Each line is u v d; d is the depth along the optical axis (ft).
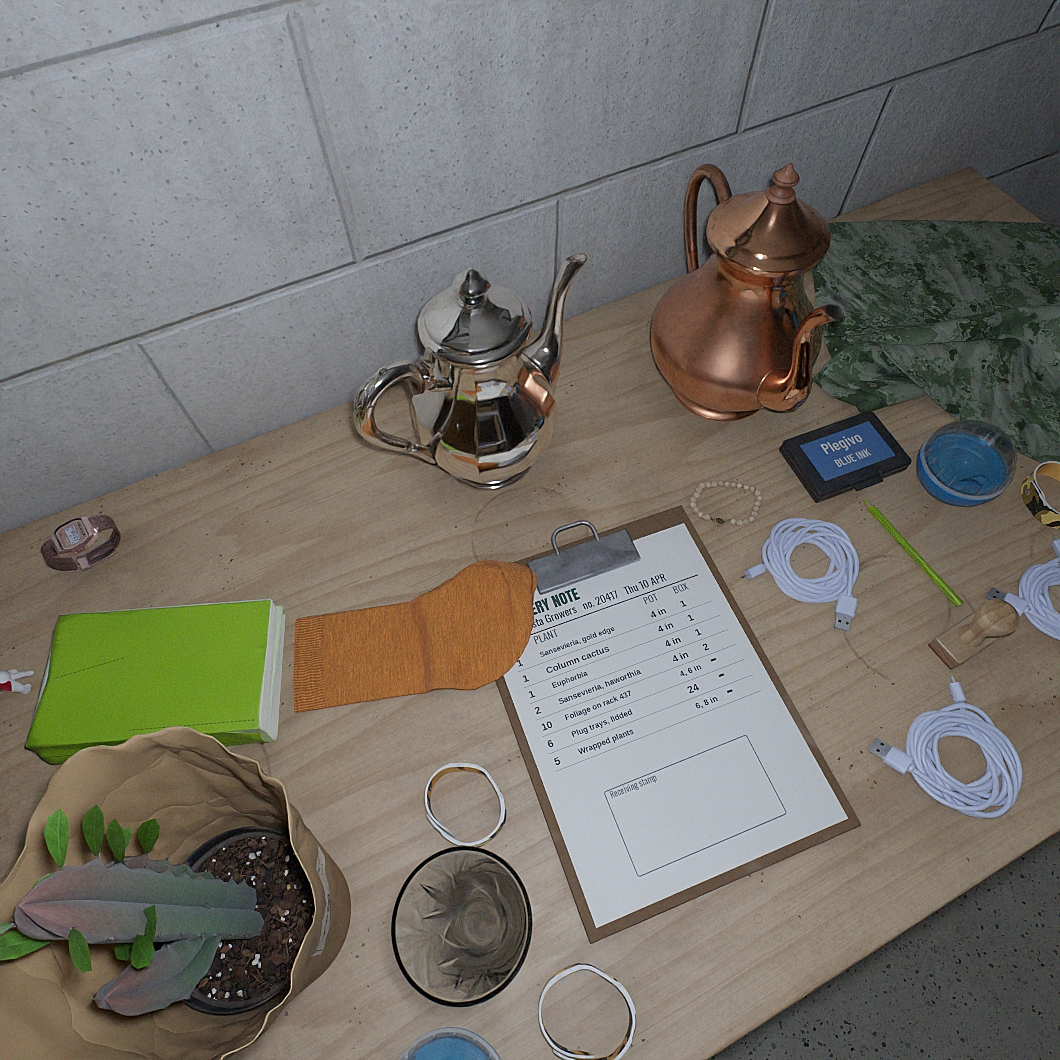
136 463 2.307
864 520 2.225
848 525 2.217
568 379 2.522
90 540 2.077
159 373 2.078
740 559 2.166
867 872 1.744
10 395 1.920
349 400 2.521
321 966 1.465
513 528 2.230
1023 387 2.460
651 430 2.407
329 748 1.909
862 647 2.024
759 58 2.158
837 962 1.654
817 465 2.261
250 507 2.283
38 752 1.825
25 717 1.963
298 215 1.886
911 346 2.476
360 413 1.765
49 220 1.624
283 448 2.394
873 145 2.714
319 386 2.403
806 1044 3.873
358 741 1.917
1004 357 2.449
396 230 2.059
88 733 1.800
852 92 2.446
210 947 1.241
